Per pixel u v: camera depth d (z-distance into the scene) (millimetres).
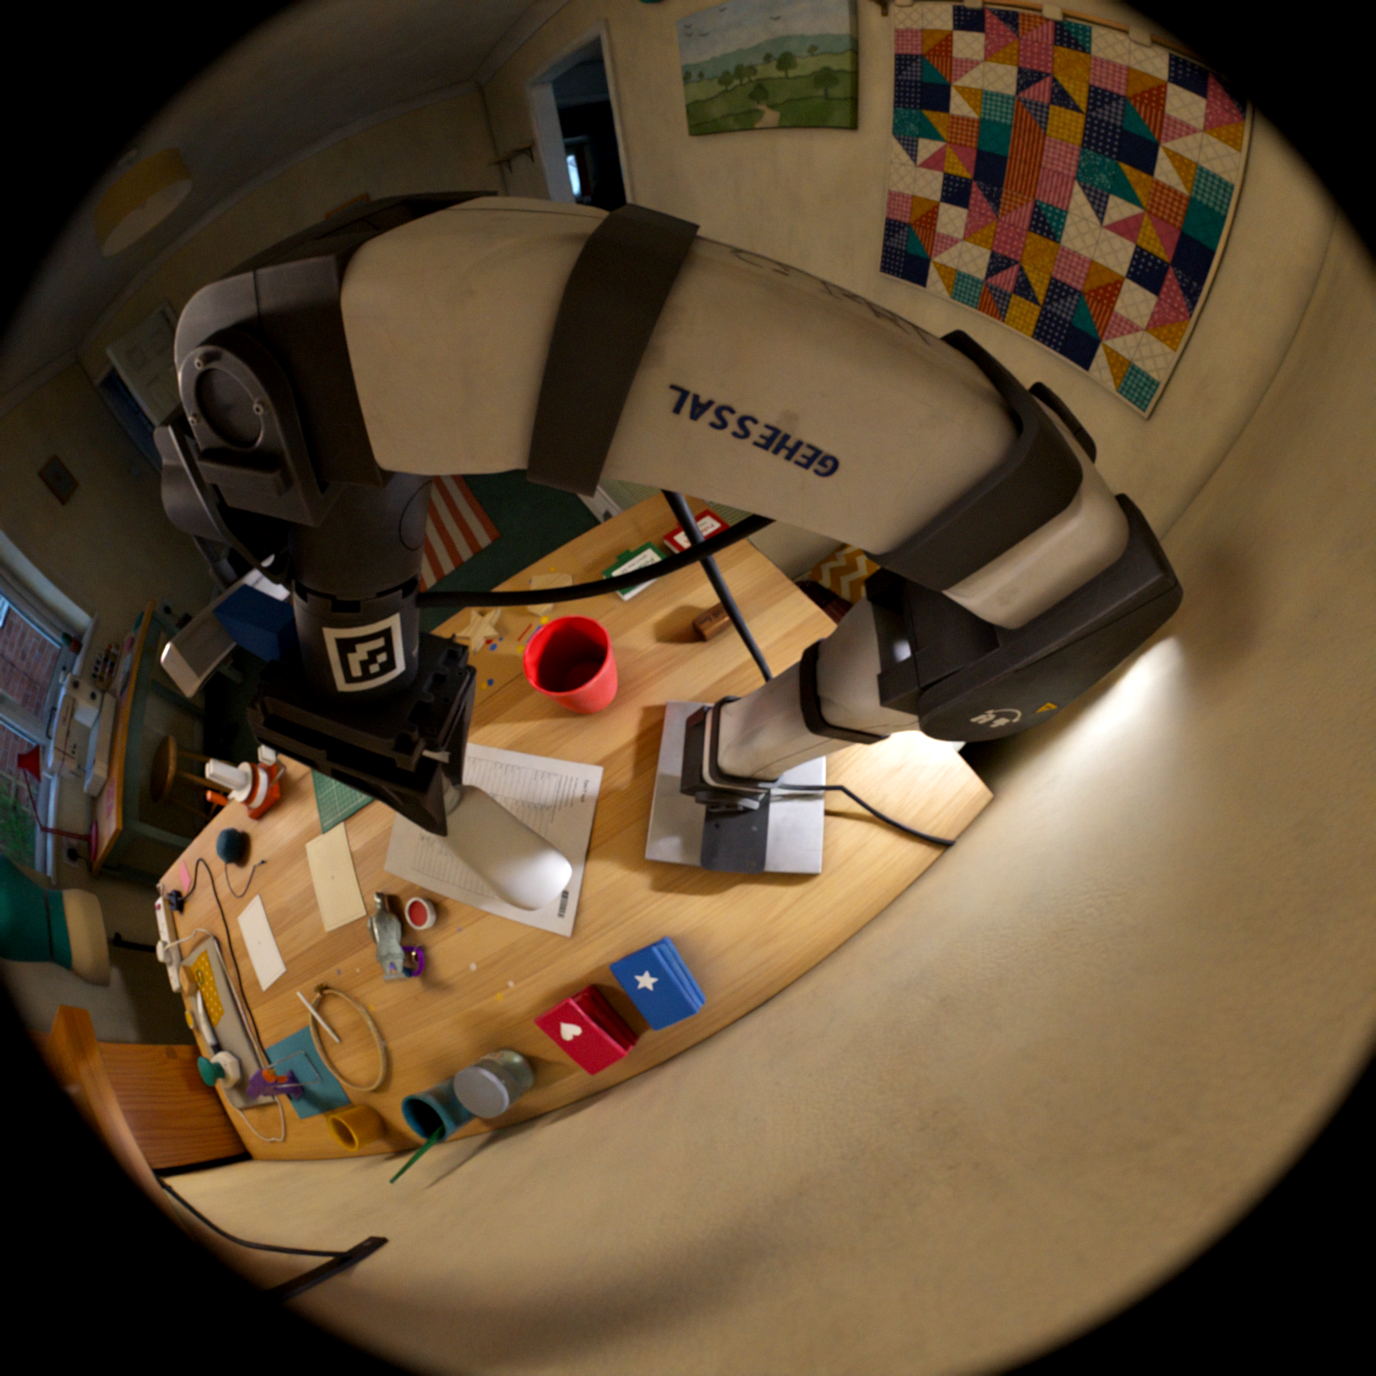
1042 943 153
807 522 102
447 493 1977
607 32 416
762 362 67
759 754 285
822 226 789
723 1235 71
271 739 134
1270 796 69
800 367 67
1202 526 352
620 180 3301
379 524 115
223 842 424
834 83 376
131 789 589
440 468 80
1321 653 64
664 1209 100
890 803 476
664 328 61
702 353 66
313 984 367
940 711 147
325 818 493
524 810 500
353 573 117
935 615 158
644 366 68
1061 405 101
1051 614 104
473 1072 279
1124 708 293
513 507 1857
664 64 518
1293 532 114
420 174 1307
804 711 232
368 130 776
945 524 89
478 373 63
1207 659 187
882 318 69
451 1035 358
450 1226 85
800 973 395
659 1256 63
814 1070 191
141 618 877
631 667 584
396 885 453
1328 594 66
